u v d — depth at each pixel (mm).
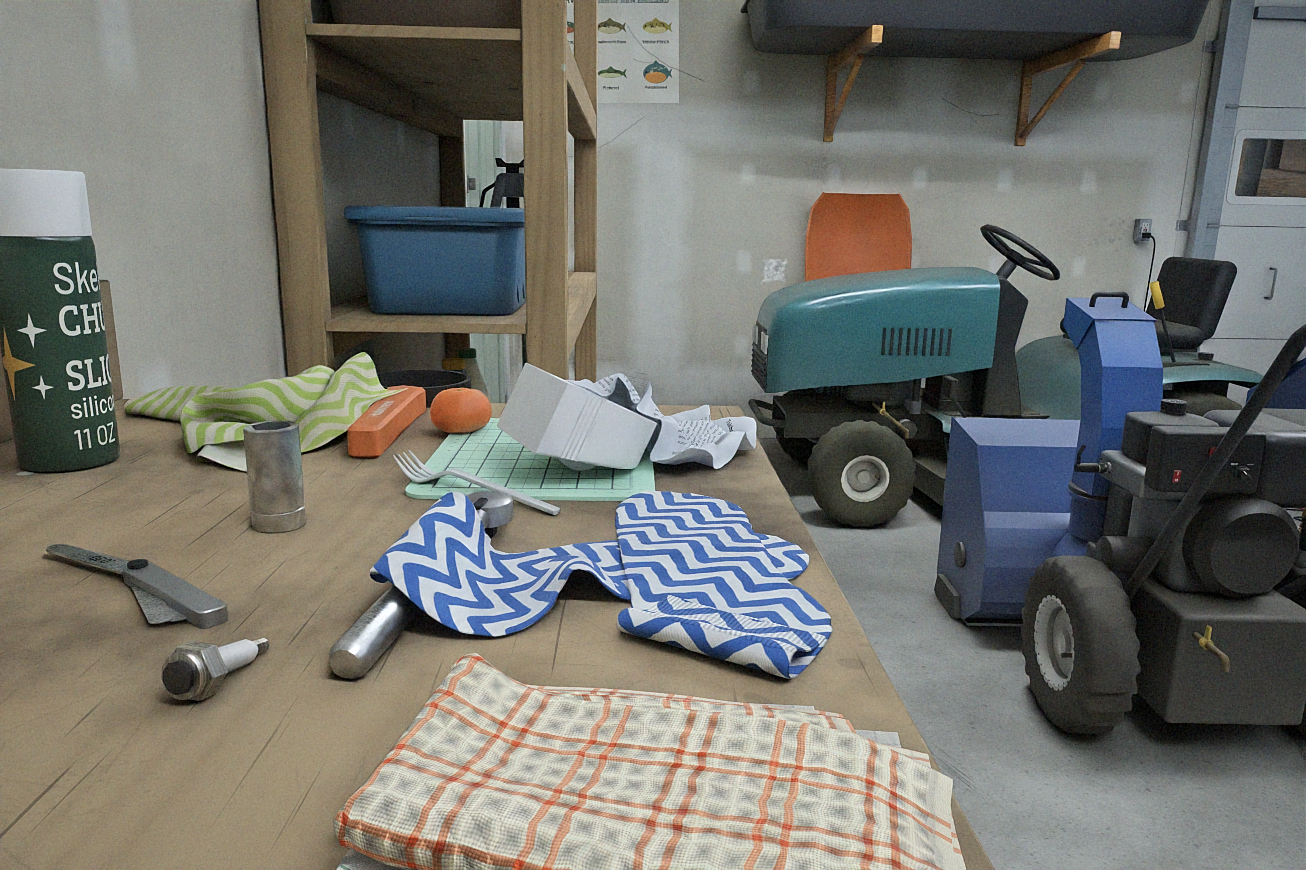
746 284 4404
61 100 873
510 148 4102
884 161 4288
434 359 2555
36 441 667
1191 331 3414
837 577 2844
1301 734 1967
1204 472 1601
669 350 4468
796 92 4204
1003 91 4229
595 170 2585
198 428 730
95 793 312
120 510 597
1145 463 1905
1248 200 4324
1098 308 2265
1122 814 1737
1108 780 1842
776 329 3352
